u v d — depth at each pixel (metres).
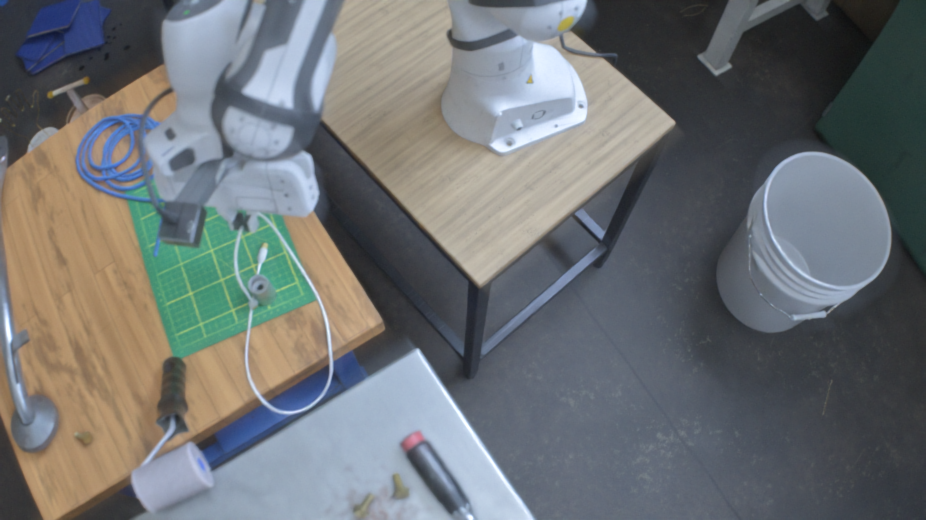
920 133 1.484
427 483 0.749
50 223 1.065
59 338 0.998
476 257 1.059
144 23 1.974
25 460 0.927
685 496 1.535
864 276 1.405
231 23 0.679
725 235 1.759
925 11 1.255
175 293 1.026
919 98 1.428
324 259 1.052
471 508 0.744
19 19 2.010
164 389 0.892
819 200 1.563
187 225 0.726
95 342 0.998
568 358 1.644
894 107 1.525
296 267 1.044
